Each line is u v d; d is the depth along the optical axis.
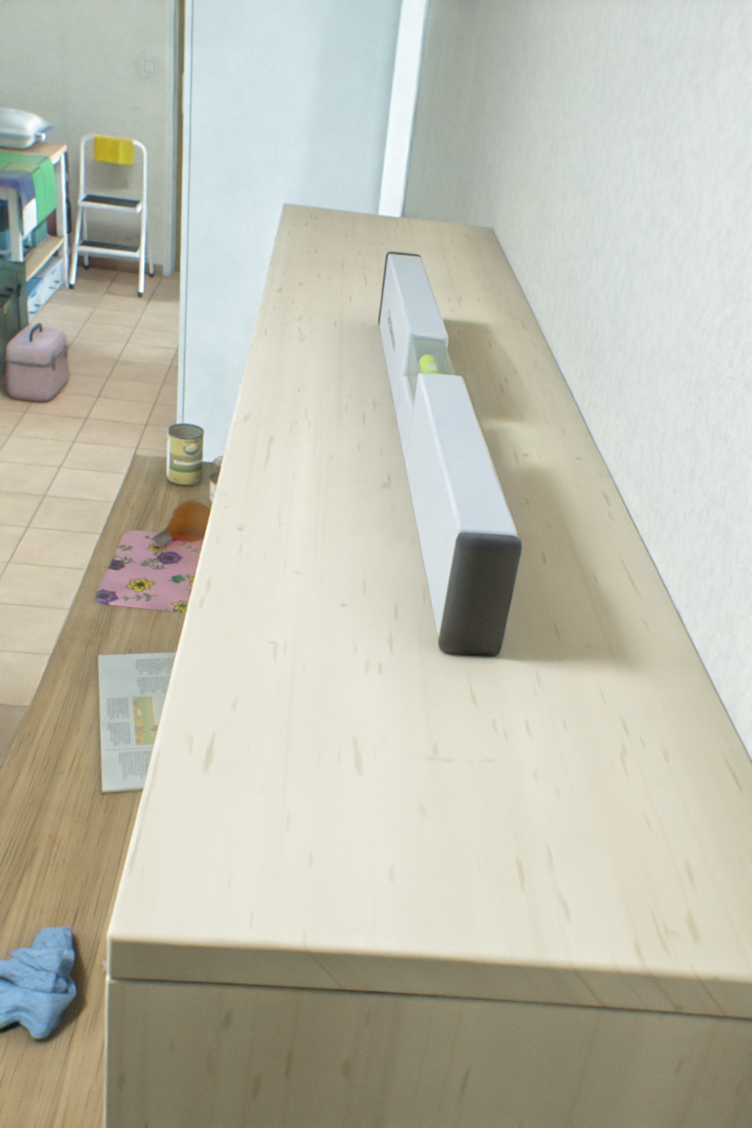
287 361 0.672
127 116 6.259
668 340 0.511
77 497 4.116
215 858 0.311
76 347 5.470
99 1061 1.145
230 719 0.365
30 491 4.112
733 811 0.356
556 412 0.651
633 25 0.629
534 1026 0.305
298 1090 0.316
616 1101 0.322
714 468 0.440
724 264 0.452
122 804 1.465
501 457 0.583
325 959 0.290
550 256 0.788
